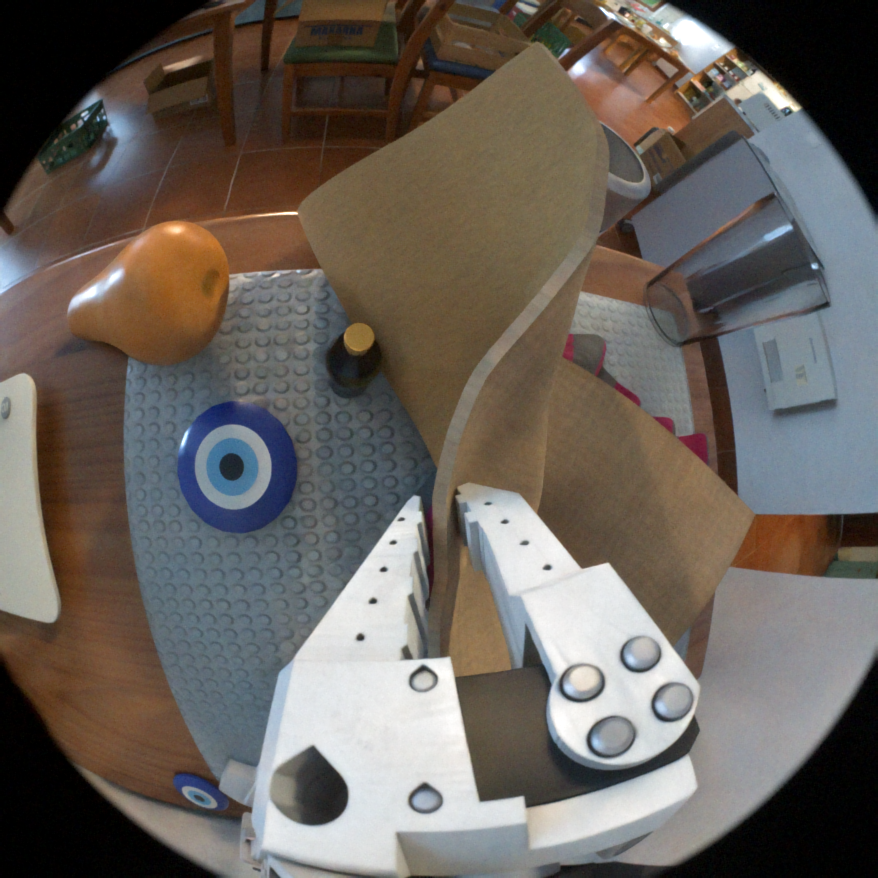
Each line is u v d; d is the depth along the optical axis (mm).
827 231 673
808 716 112
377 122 1148
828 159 422
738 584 474
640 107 1930
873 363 617
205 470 153
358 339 128
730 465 1497
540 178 101
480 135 105
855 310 662
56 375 134
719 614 404
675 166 1418
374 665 51
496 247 129
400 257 141
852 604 211
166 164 874
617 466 163
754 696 199
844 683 103
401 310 150
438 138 113
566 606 53
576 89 71
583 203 86
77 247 748
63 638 115
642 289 266
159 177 866
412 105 1209
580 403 171
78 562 131
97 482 142
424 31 595
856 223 465
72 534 132
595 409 170
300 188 1035
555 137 87
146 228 856
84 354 143
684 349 275
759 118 791
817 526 2178
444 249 137
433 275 143
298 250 188
